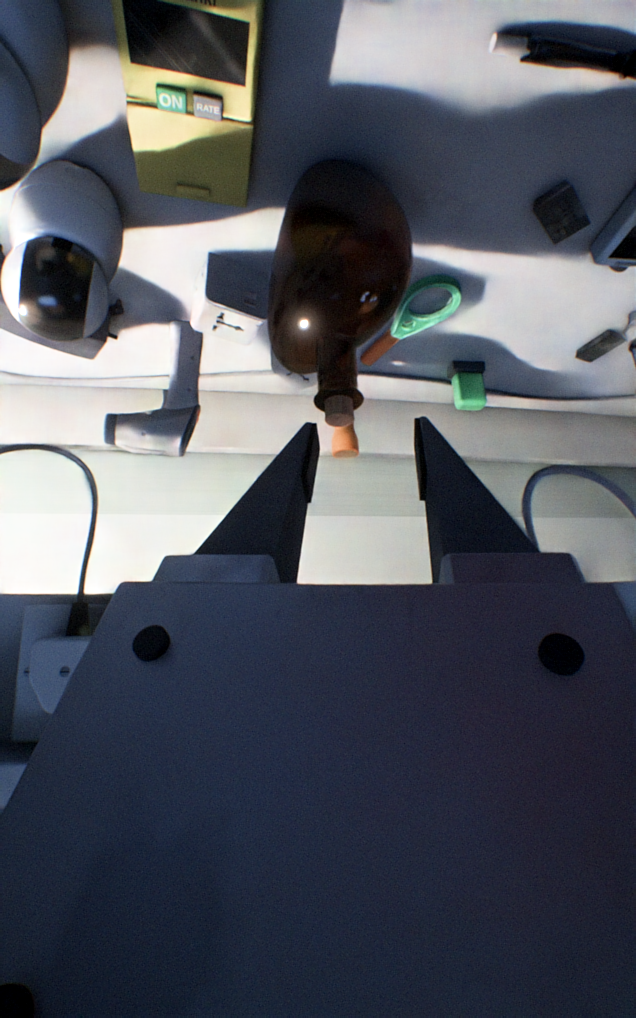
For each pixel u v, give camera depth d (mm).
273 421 621
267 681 64
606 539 682
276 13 227
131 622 75
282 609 73
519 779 50
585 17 229
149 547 567
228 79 237
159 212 345
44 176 278
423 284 424
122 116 274
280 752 56
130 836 51
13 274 266
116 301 435
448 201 345
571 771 50
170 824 51
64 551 548
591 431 709
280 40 239
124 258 388
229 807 52
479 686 59
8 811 54
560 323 496
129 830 51
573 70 255
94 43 235
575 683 58
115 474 585
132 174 313
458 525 105
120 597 79
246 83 240
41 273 265
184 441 435
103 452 590
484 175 323
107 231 300
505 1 223
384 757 54
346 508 625
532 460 680
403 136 295
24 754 249
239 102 249
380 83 262
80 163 302
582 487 701
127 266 398
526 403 684
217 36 217
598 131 290
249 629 71
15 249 269
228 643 70
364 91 267
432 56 249
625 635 62
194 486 598
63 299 275
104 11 222
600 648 61
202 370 570
